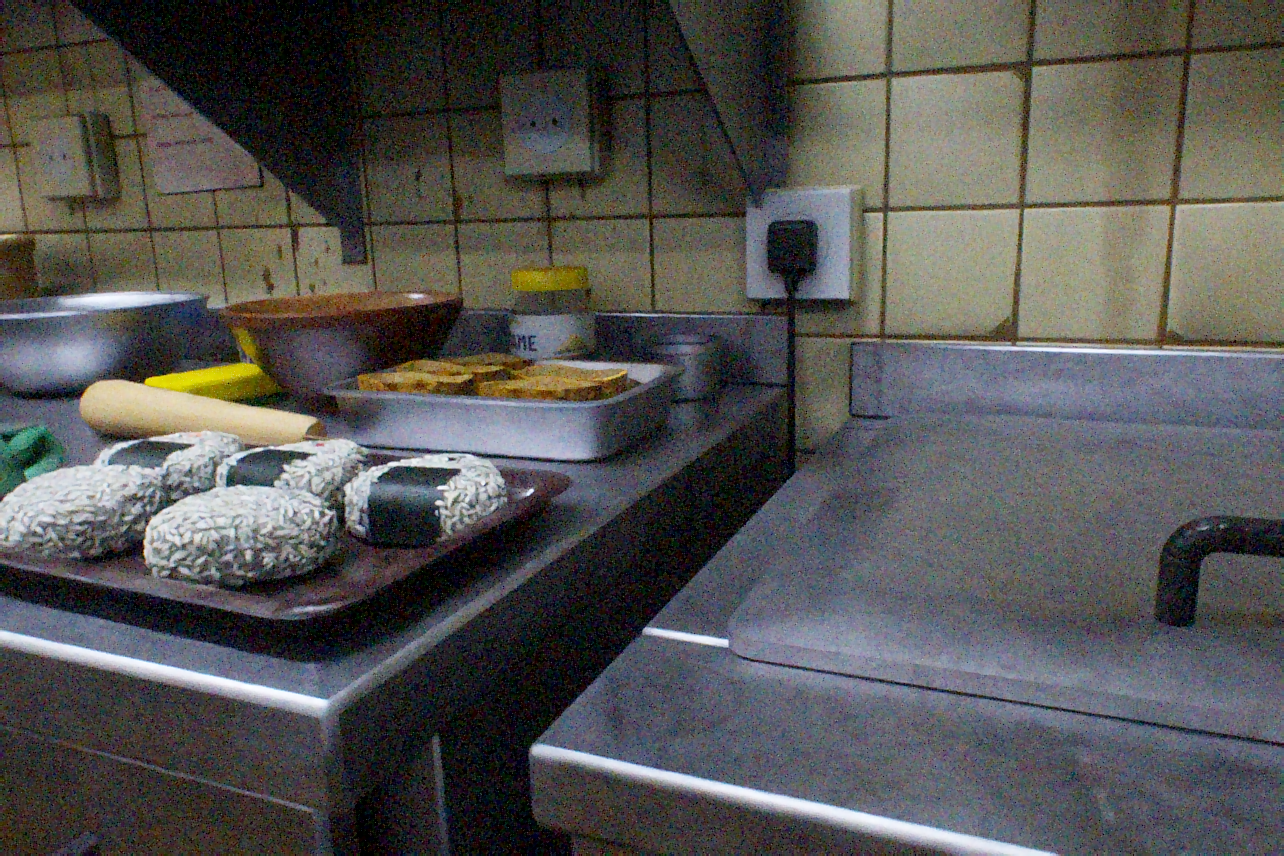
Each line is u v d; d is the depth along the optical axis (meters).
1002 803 0.275
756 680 0.351
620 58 0.817
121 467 0.448
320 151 0.908
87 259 1.118
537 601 0.420
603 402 0.556
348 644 0.344
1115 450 0.577
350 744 0.310
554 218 0.875
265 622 0.342
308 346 0.698
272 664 0.330
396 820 0.383
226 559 0.375
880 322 0.781
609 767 0.301
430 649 0.348
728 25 0.663
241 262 1.028
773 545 0.488
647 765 0.299
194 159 1.017
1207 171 0.670
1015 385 0.719
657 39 0.800
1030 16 0.692
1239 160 0.662
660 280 0.846
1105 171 0.694
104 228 1.097
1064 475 0.529
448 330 0.770
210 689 0.320
